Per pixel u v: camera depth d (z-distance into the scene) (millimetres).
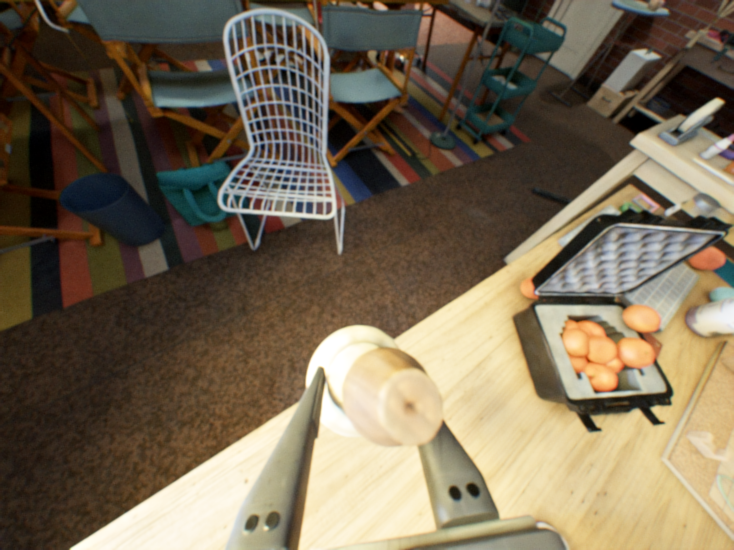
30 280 1054
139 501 779
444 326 472
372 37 1185
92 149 1474
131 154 1502
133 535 279
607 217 324
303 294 1222
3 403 841
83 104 1661
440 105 2435
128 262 1163
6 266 1067
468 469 85
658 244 361
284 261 1297
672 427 441
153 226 1197
